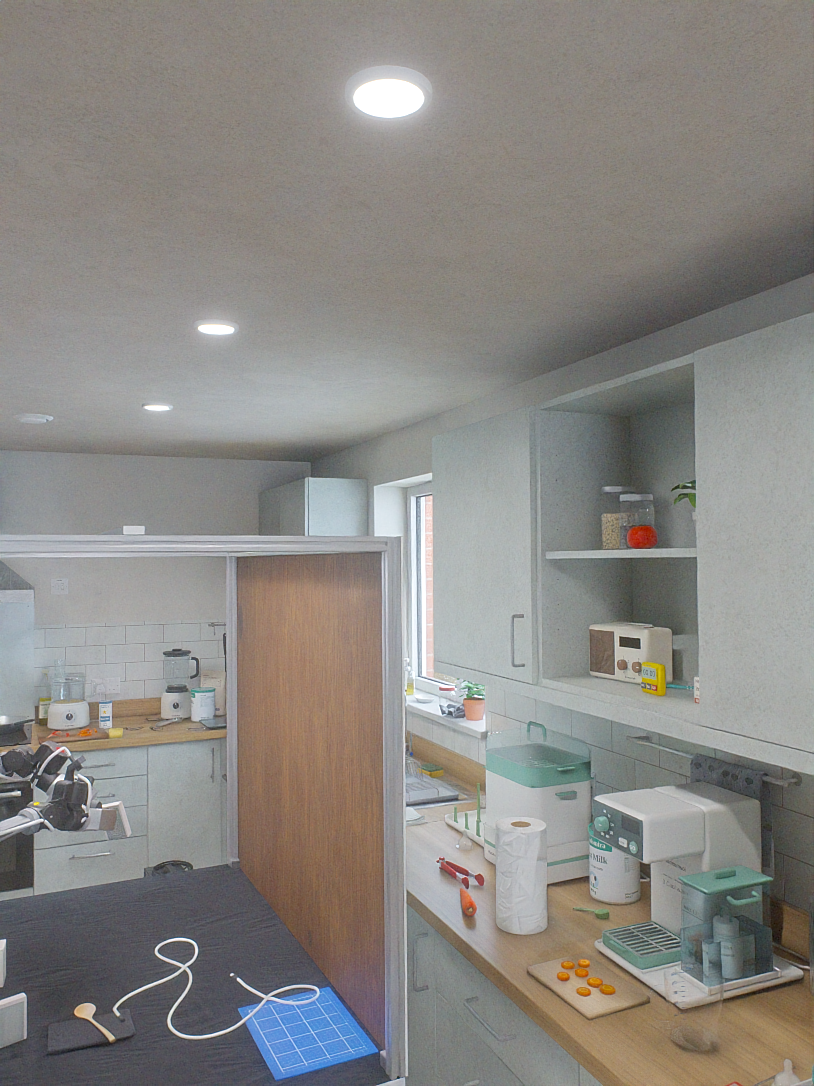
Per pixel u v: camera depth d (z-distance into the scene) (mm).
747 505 1515
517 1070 1695
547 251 1637
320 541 1641
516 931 1889
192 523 4792
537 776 2171
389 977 1689
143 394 2990
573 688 2041
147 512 4696
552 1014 1557
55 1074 1710
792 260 1698
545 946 1830
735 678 1541
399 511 4157
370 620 1854
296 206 1419
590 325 2157
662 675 1863
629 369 2325
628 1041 1467
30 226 1494
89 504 4578
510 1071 1721
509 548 2285
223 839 4247
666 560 2163
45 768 2177
